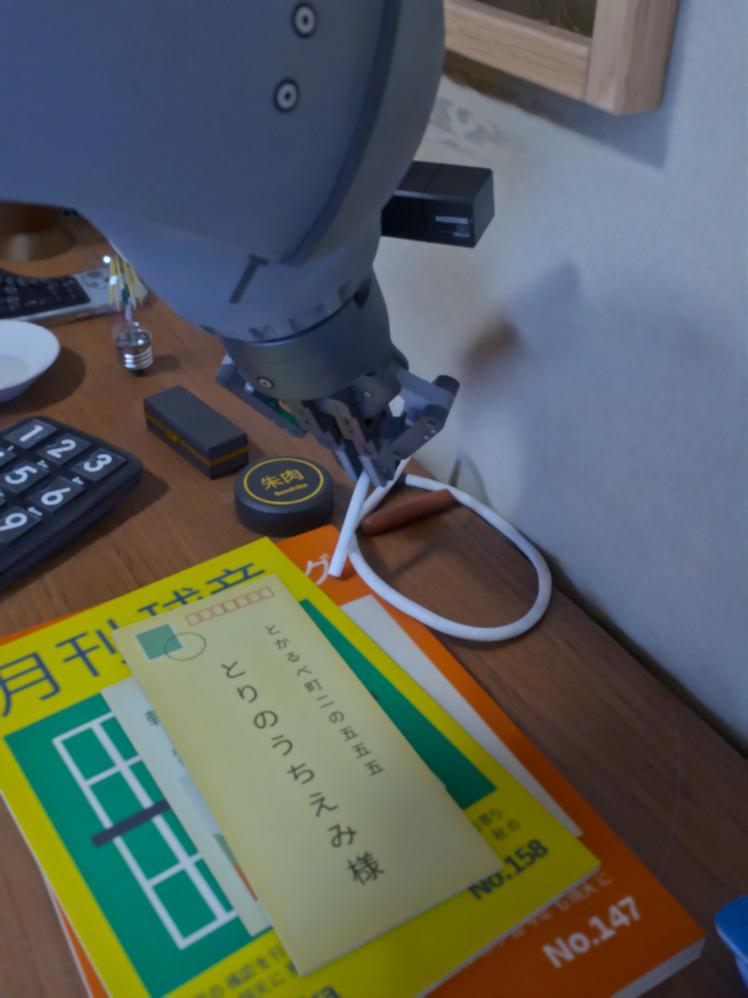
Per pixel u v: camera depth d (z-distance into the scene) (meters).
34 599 0.590
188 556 0.622
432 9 0.303
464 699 0.510
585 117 0.487
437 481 0.687
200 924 0.406
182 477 0.688
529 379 0.587
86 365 0.808
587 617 0.583
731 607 0.498
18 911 0.434
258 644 0.527
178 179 0.263
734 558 0.487
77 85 0.231
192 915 0.409
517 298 0.575
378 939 0.402
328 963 0.394
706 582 0.509
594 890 0.427
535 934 0.411
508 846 0.436
